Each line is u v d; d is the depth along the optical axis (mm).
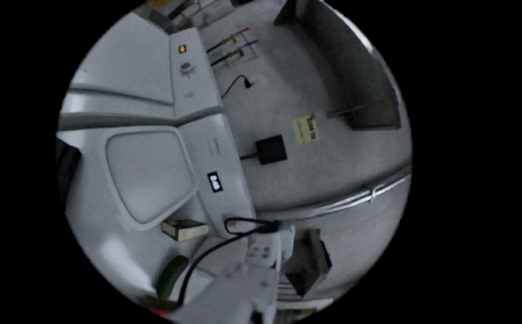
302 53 270
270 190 463
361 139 247
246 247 243
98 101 91
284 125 388
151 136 164
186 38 299
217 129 347
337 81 244
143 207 117
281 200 450
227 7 244
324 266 175
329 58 215
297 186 410
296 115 360
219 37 383
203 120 341
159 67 244
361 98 175
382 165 193
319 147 345
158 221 127
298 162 393
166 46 263
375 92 103
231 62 403
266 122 414
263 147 369
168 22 326
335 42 135
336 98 269
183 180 218
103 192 96
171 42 293
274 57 327
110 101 121
